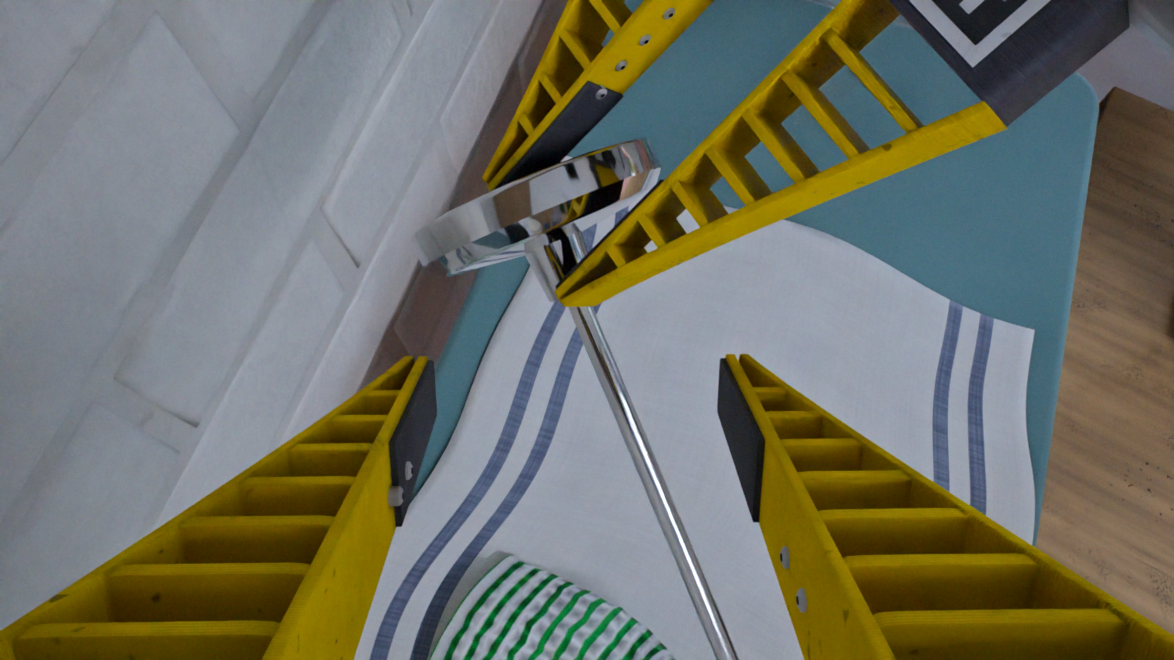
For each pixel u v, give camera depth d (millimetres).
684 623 416
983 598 89
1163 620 554
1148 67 854
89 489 302
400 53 439
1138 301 641
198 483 373
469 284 678
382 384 136
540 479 442
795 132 526
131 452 319
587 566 426
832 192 154
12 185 235
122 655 77
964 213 503
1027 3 125
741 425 128
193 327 332
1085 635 79
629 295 483
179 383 334
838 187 151
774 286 485
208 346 346
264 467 108
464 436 452
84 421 291
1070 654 80
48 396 269
